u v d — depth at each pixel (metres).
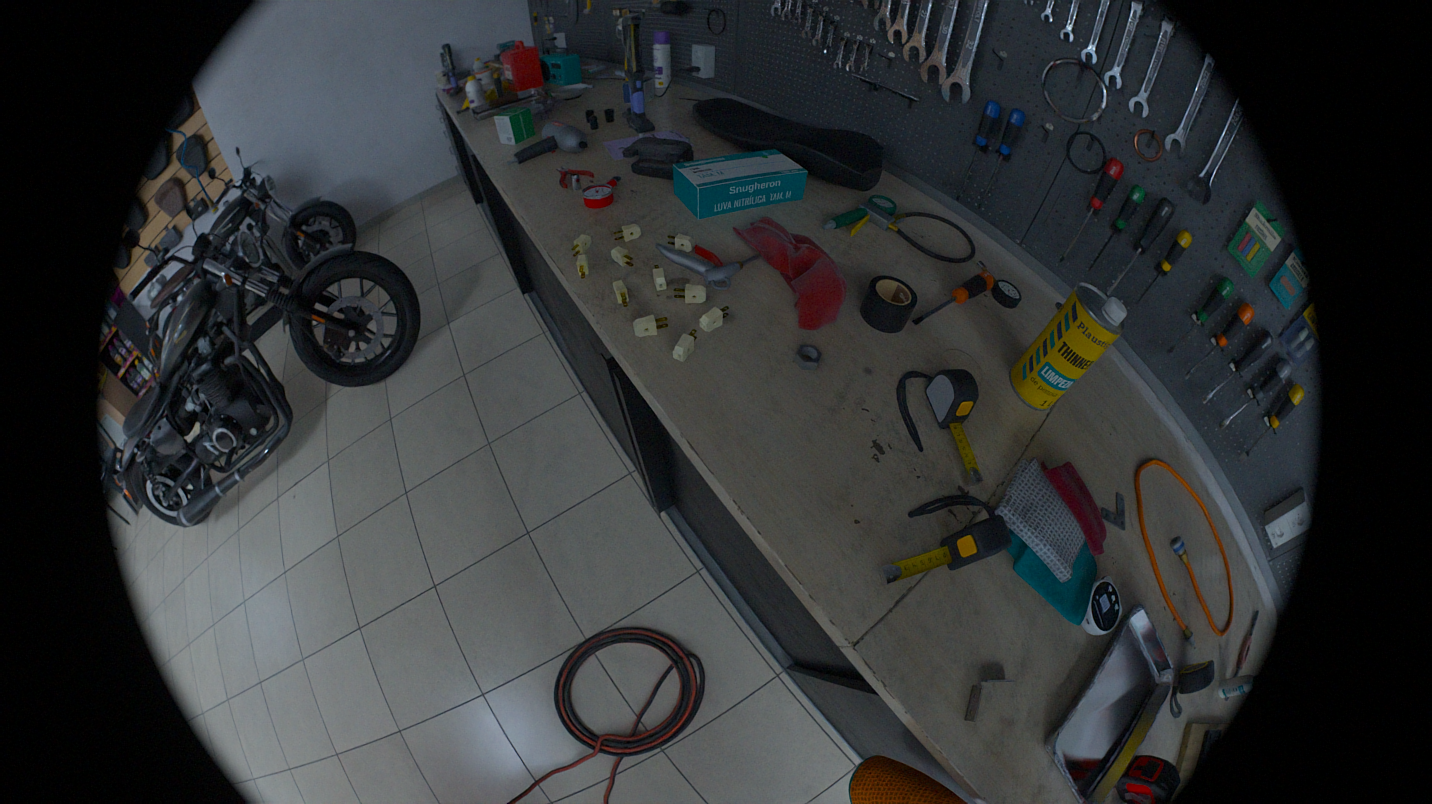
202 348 0.806
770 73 0.956
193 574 0.848
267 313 1.924
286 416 1.200
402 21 1.396
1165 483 0.410
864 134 0.802
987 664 0.311
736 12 0.874
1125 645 0.285
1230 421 0.348
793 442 0.457
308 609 0.965
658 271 0.580
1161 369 0.486
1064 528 0.362
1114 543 0.368
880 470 0.439
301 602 0.972
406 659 0.952
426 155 2.344
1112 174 0.400
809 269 0.543
